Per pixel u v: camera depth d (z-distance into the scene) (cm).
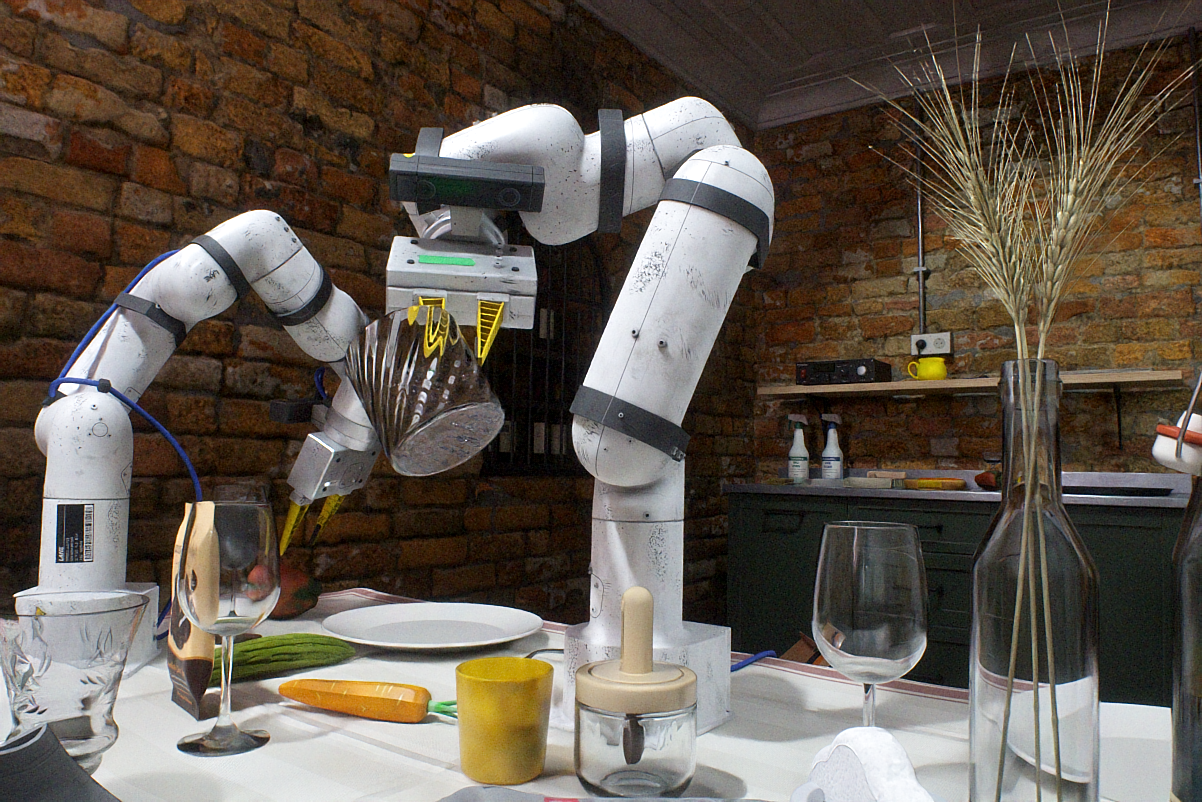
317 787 55.4
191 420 173.5
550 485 265.9
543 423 277.4
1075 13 301.8
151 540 166.1
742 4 307.8
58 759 45.5
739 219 60.6
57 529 81.5
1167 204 291.0
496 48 252.0
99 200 160.3
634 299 61.6
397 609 113.0
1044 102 318.3
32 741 43.4
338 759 60.8
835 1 303.7
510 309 66.1
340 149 206.8
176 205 172.4
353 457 109.1
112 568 84.0
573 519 276.1
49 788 46.1
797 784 57.9
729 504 326.8
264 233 95.9
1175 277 288.5
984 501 269.6
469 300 65.3
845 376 329.6
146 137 166.9
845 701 78.8
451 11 237.4
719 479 356.8
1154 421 288.7
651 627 55.4
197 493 95.6
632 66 312.6
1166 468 286.0
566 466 271.0
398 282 64.3
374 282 213.2
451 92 238.1
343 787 55.6
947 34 323.2
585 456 62.5
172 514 171.4
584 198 73.4
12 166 147.8
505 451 267.0
